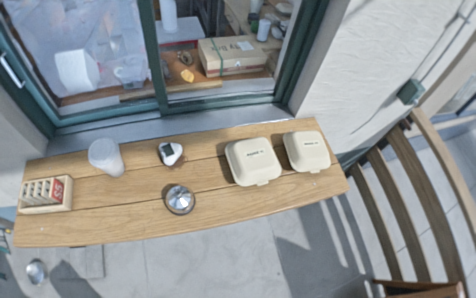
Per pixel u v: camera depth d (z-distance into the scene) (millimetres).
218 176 646
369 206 1444
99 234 516
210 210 588
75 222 522
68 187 546
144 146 681
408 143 1046
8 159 565
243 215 587
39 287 1042
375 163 1355
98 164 507
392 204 1209
